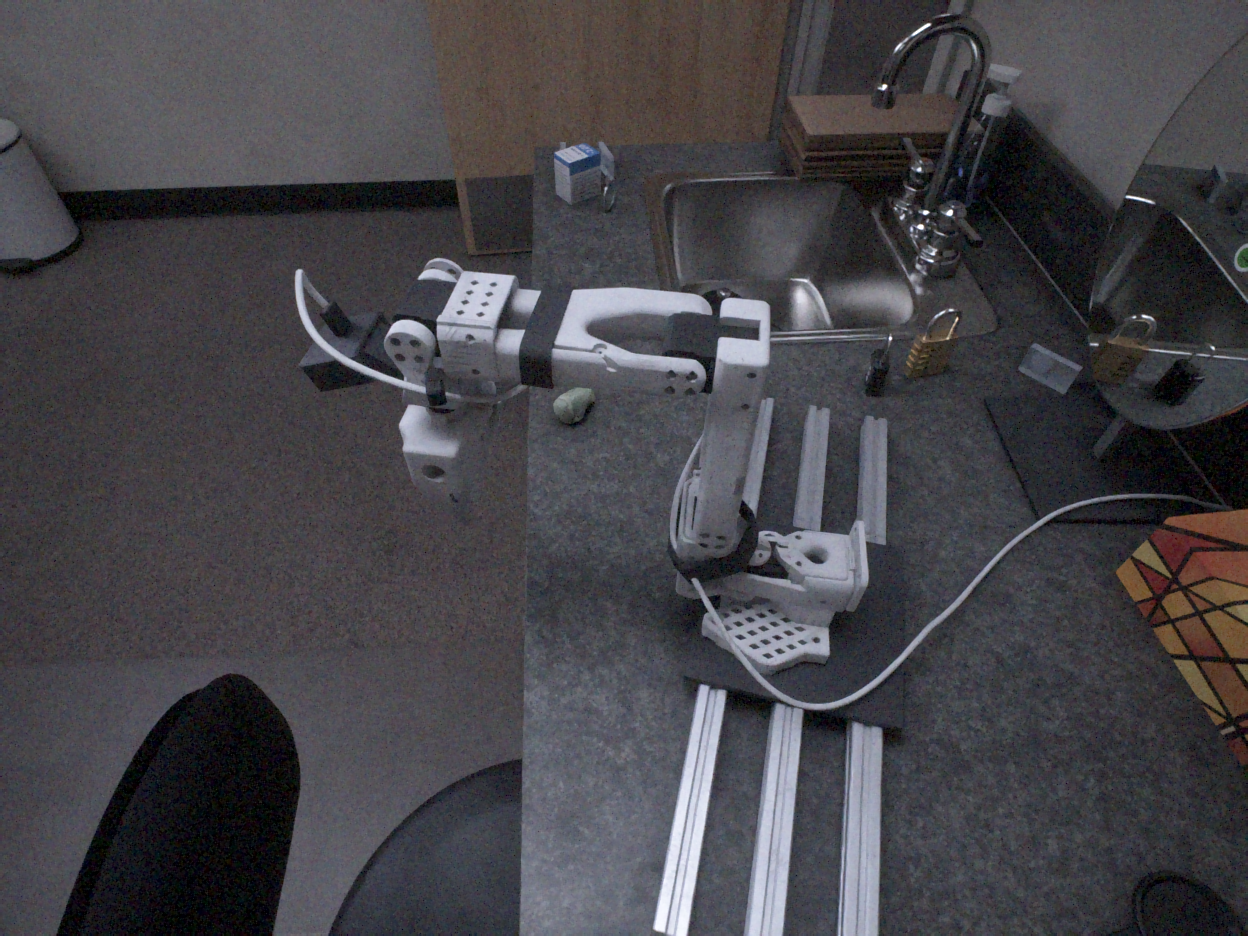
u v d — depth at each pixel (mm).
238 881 468
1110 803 469
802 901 432
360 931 636
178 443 1745
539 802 468
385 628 1426
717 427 366
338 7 1993
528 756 487
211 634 1414
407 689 1341
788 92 2042
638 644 542
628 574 582
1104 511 620
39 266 2220
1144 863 446
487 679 1356
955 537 608
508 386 1885
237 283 2174
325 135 2255
